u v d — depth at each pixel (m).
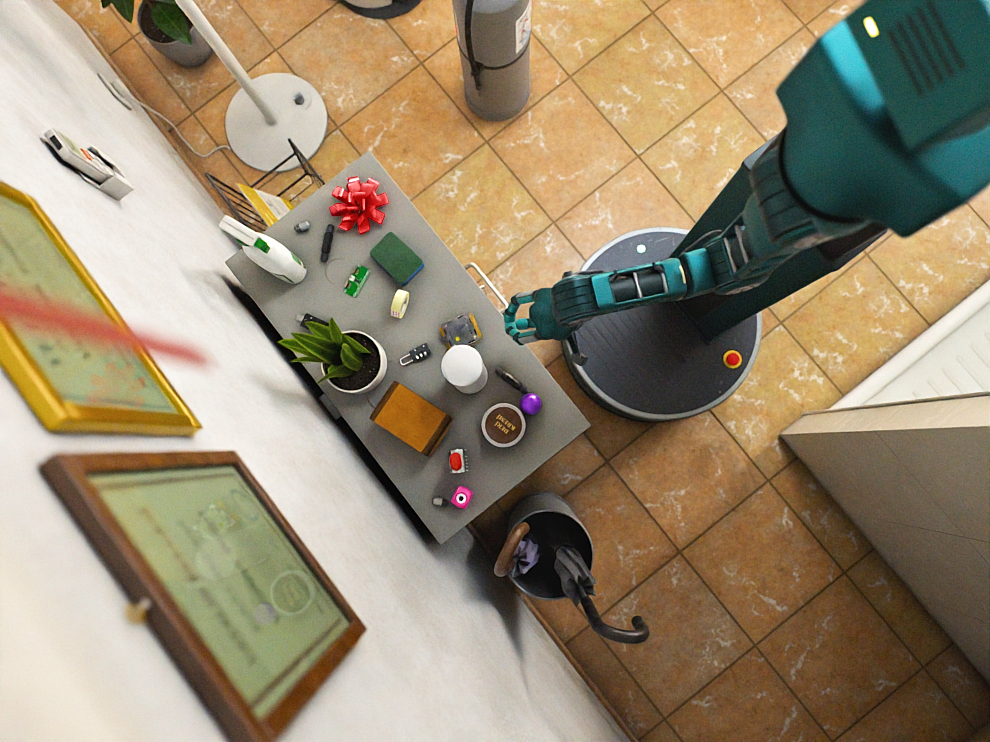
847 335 2.231
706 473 2.207
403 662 0.892
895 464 1.637
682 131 2.316
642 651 2.163
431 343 1.511
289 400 1.319
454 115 2.353
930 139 0.553
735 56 2.334
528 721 1.223
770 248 0.922
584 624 2.178
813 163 0.702
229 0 2.424
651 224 2.291
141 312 0.942
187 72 2.405
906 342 2.222
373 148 2.353
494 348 1.505
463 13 1.800
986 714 2.107
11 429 0.519
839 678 2.133
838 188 0.698
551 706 1.466
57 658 0.126
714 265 1.153
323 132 2.349
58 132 1.092
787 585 2.165
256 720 0.500
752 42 2.336
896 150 0.659
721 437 2.216
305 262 1.540
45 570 0.449
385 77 2.375
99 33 2.431
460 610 1.351
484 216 2.315
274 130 2.333
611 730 1.911
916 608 2.144
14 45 1.362
